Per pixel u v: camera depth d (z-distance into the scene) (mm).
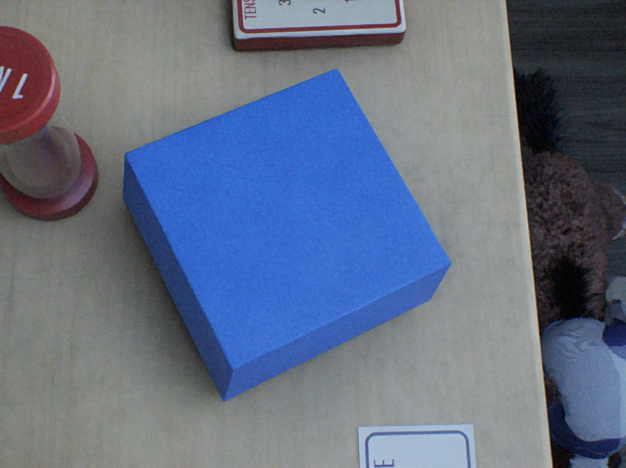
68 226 420
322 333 359
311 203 364
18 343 404
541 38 1316
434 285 383
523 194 441
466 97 452
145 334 408
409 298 382
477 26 463
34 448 391
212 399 402
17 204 410
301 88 382
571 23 1326
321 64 452
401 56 456
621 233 1190
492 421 407
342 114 380
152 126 437
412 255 362
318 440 400
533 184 1040
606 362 909
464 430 405
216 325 343
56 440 393
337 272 356
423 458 400
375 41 449
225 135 370
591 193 1052
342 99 382
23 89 326
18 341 404
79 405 398
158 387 402
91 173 416
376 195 369
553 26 1323
